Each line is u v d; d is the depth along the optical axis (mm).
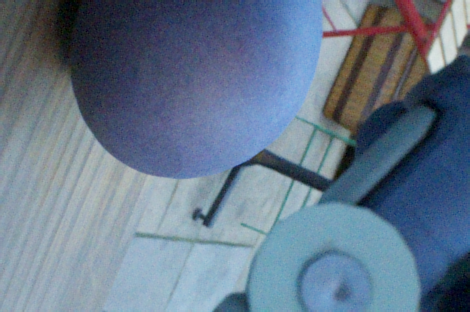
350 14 2954
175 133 183
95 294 290
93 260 278
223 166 198
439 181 70
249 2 179
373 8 3055
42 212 236
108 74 181
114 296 2201
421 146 70
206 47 176
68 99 222
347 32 2539
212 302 2978
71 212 251
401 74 2996
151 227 2222
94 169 252
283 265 69
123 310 2296
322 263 68
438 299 83
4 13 182
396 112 111
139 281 2309
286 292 69
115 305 2233
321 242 69
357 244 69
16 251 232
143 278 2325
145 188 289
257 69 181
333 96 3110
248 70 180
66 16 204
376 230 69
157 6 176
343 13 2865
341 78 3102
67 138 230
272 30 182
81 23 189
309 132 3120
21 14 188
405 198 70
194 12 176
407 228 69
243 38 178
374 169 71
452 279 82
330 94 3116
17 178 217
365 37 3064
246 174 2705
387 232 69
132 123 183
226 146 190
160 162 191
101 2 184
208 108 181
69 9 204
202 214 2440
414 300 69
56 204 241
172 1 176
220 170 201
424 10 3290
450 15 2100
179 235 2426
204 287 2822
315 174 2327
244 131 188
